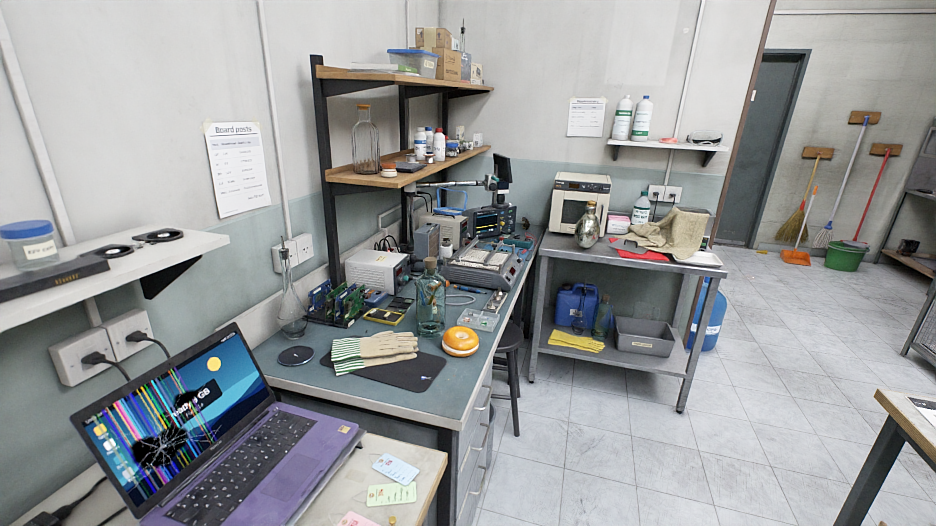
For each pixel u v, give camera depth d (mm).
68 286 635
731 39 2060
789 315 3318
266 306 1302
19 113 709
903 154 4162
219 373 891
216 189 1100
